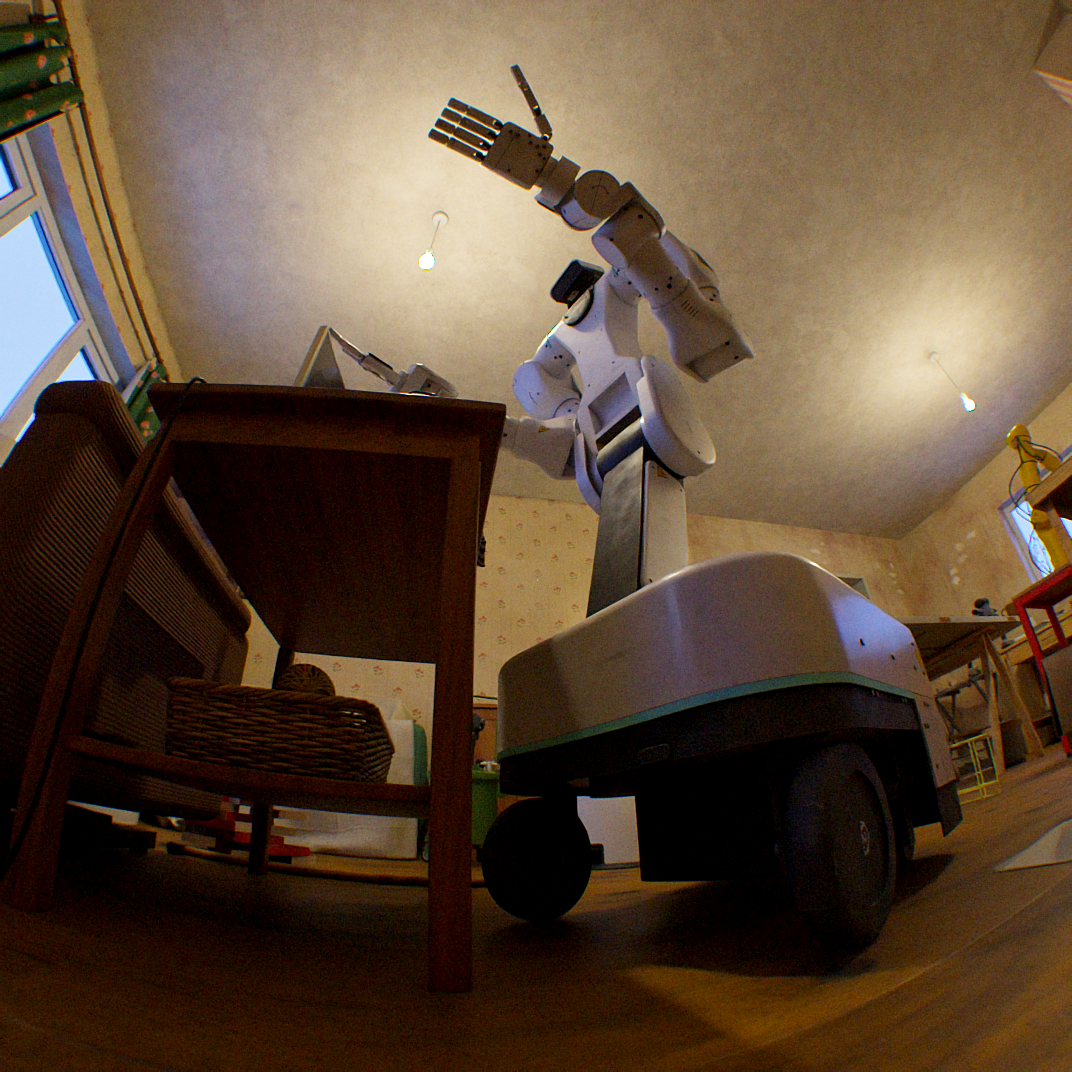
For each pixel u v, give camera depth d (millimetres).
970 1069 87
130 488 471
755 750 530
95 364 1945
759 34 1270
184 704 415
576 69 1481
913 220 1870
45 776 271
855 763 357
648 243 667
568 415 1022
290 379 2830
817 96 1453
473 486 562
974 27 980
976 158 1484
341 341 856
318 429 571
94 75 1104
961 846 504
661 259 680
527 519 3824
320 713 442
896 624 610
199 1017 174
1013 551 3228
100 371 2000
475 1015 246
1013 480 3242
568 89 1557
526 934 501
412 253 2209
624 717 465
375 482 614
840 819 303
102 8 912
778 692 378
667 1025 212
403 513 672
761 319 2537
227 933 363
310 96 1487
